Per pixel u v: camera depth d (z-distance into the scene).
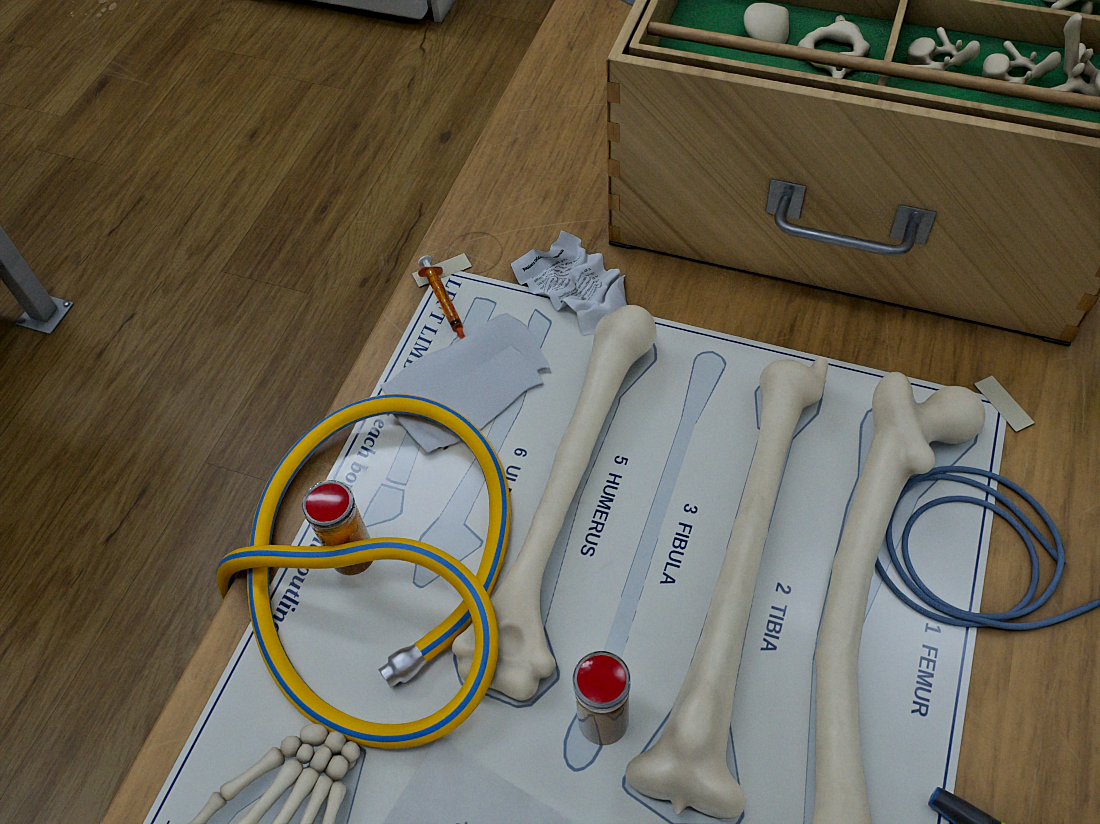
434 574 0.789
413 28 2.442
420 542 0.741
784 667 0.734
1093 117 0.786
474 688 0.702
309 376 1.900
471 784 0.701
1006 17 0.825
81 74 2.419
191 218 2.140
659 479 0.822
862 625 0.725
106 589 1.688
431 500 0.824
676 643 0.748
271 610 0.770
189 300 2.018
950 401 0.795
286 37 2.451
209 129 2.288
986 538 0.779
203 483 1.788
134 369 1.933
